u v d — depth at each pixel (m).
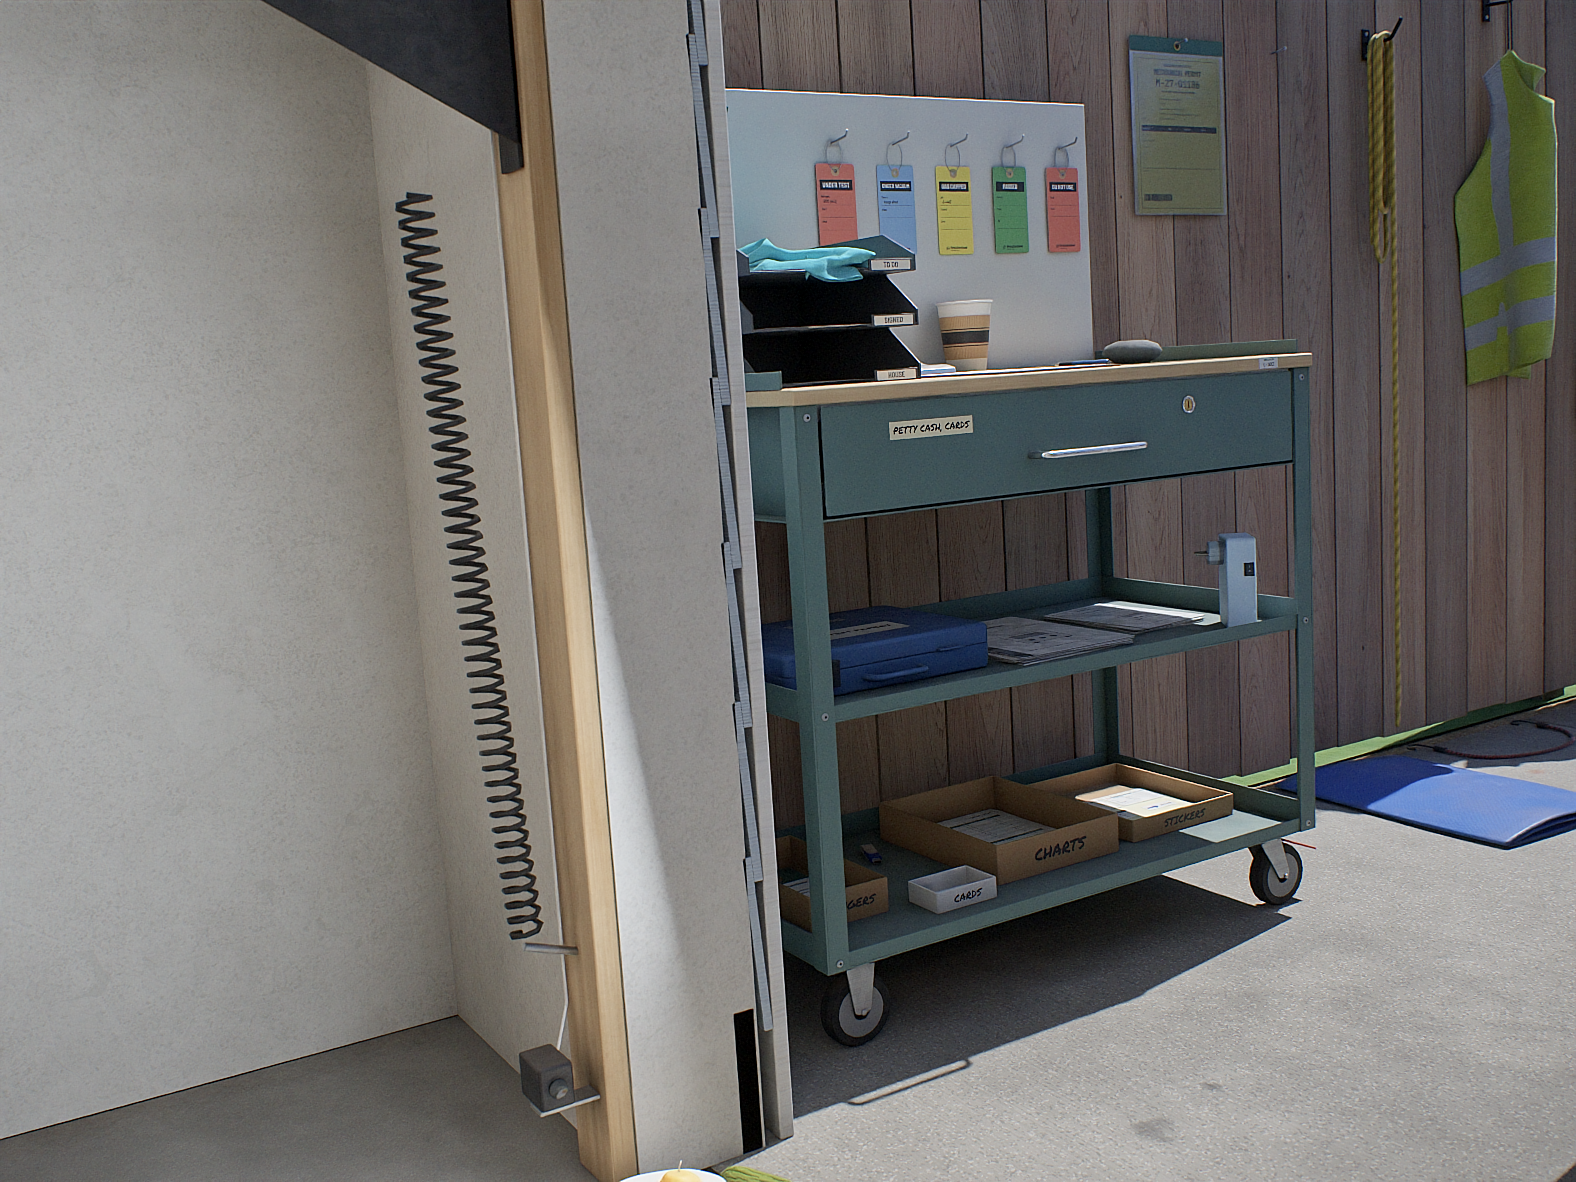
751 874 1.727
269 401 1.990
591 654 1.603
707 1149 1.728
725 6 2.302
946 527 2.601
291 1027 2.076
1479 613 3.386
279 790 2.041
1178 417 2.160
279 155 1.969
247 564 1.994
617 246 1.576
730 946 1.721
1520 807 2.718
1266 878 2.390
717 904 1.707
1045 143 2.581
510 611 1.807
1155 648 2.179
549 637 1.631
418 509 2.058
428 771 2.146
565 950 1.668
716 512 1.663
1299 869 2.429
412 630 2.116
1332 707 3.156
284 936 2.061
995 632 2.381
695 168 1.614
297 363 2.005
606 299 1.575
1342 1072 1.855
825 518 1.890
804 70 2.382
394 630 2.103
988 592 2.660
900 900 2.178
